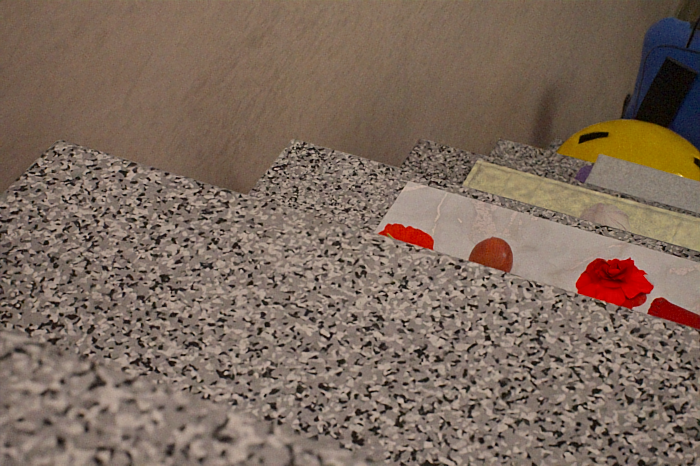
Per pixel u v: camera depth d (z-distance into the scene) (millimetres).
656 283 863
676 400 551
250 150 1014
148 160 868
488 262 844
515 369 565
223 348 576
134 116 836
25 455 304
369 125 1250
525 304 595
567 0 1880
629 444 534
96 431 309
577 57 2054
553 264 877
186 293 602
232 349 575
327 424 543
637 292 845
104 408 314
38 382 321
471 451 532
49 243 628
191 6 865
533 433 538
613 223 1125
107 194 655
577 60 2061
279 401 552
